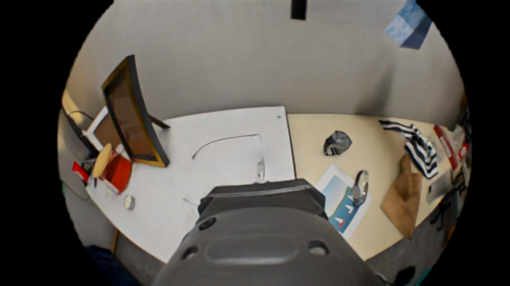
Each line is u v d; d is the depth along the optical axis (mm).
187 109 366
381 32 146
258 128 294
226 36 211
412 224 123
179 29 173
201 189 213
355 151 282
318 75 286
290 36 214
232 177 225
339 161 271
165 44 192
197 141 285
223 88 319
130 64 109
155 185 216
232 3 149
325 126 340
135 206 179
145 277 359
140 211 174
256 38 219
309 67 271
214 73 282
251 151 257
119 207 168
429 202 129
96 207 416
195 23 172
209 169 238
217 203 88
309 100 350
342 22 165
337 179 244
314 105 363
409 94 260
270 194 100
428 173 183
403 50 151
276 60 262
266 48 239
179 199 200
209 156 257
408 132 300
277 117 312
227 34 207
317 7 149
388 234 144
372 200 202
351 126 335
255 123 305
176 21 153
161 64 232
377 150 276
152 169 242
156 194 203
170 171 238
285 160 240
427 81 175
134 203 181
